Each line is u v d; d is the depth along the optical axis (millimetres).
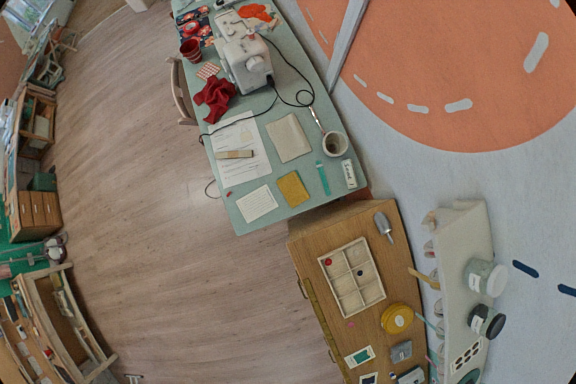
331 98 1059
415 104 486
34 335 750
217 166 956
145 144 1709
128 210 1687
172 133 1712
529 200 218
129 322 1643
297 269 783
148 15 1777
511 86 186
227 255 1676
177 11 983
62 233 1652
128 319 1645
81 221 1681
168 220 1685
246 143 959
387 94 591
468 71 268
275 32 984
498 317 245
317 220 1088
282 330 1651
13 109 892
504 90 206
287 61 977
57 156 1710
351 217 790
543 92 122
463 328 336
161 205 1689
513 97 192
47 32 1042
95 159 1706
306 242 786
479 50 214
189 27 978
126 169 1701
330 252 776
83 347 1385
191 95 970
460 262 342
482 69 232
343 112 994
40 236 1436
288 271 1671
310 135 962
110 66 1749
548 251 169
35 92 1296
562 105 91
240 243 1679
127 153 1706
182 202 1690
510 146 240
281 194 953
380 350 767
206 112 967
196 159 1703
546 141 150
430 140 488
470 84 280
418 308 774
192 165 1701
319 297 778
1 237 785
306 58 977
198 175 1698
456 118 363
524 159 213
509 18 109
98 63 1754
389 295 778
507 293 289
